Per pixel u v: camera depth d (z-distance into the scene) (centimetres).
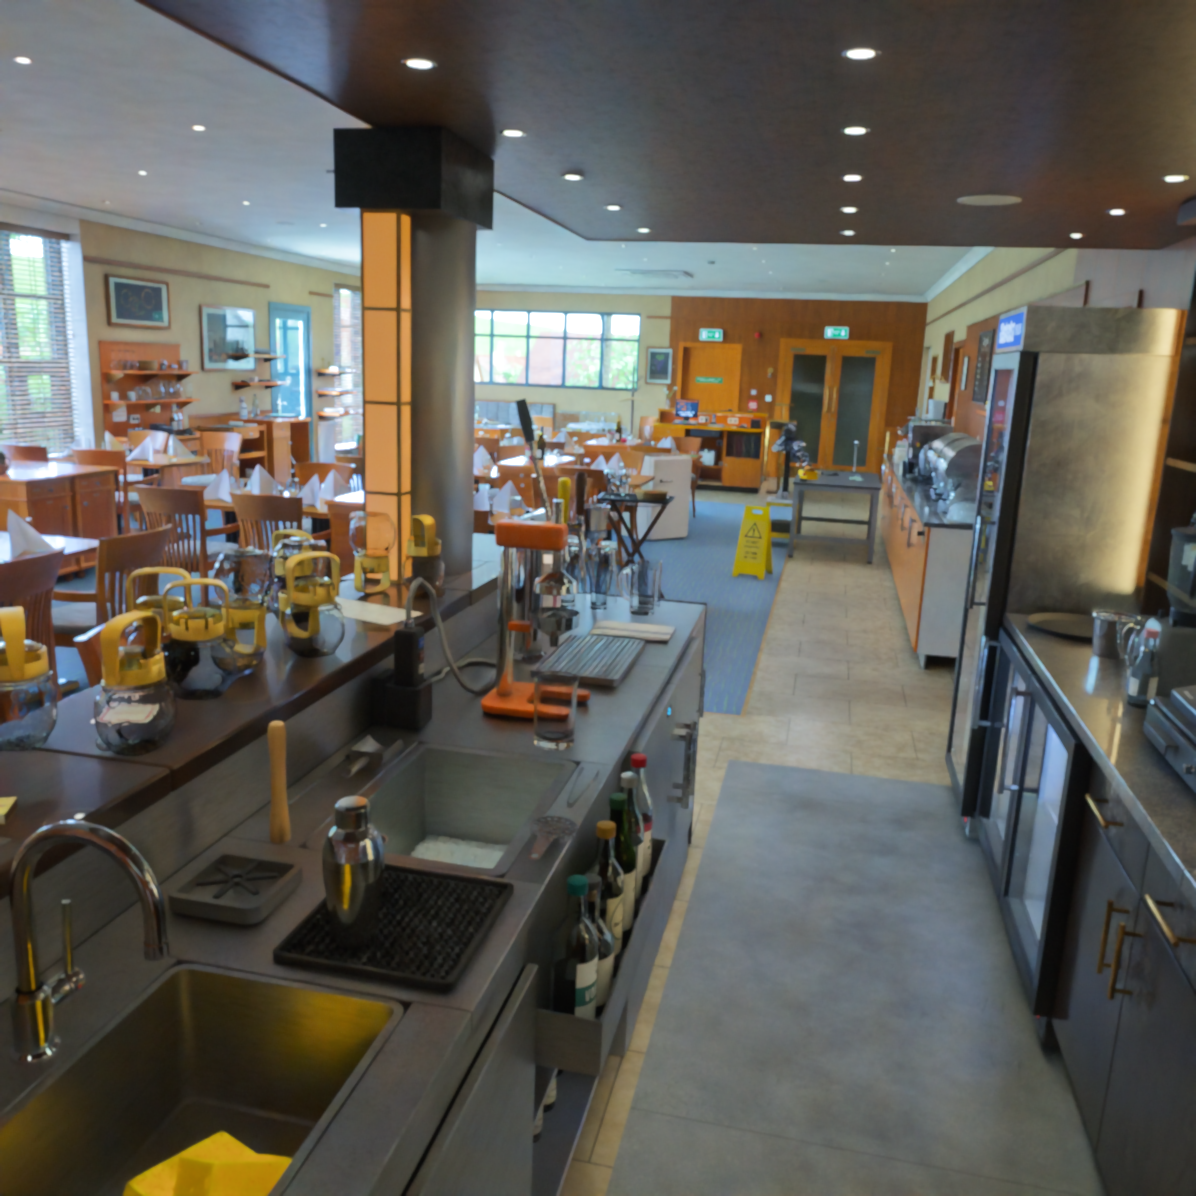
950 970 307.1
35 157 728.6
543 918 171.8
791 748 483.2
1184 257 404.2
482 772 216.0
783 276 1398.2
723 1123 240.9
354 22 182.1
